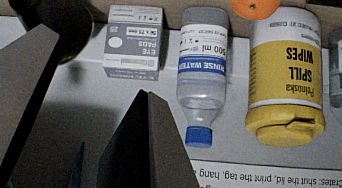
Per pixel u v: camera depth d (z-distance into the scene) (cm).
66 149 68.7
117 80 71.9
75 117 70.0
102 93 71.2
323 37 67.6
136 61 61.8
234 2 51.7
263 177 68.6
